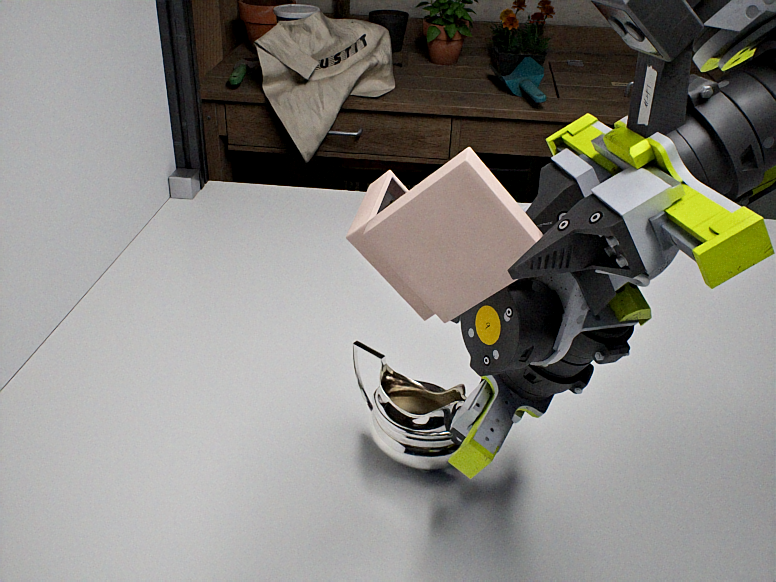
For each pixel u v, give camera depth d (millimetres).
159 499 675
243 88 1791
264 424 763
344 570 616
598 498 691
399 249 449
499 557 632
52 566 613
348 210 1200
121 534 642
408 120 1769
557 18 2158
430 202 429
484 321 510
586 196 443
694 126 408
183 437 744
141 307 942
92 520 654
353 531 650
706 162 405
